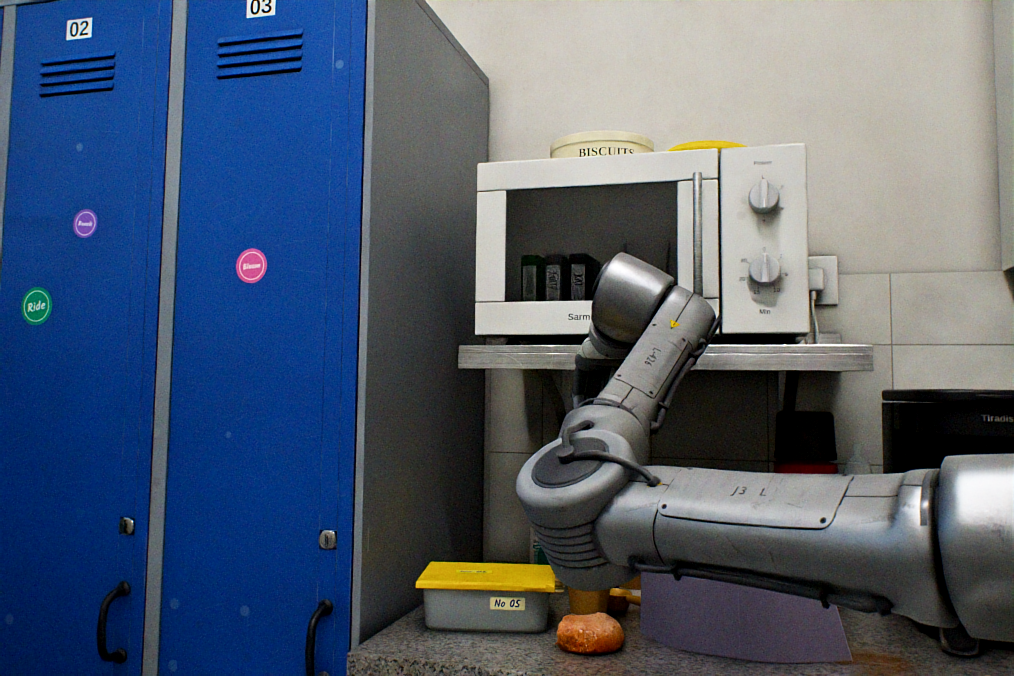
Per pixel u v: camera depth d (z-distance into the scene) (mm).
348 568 1106
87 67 1287
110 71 1278
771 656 1019
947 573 480
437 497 1378
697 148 1266
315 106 1176
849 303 1471
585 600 1152
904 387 1437
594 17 1649
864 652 1066
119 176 1257
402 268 1246
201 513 1173
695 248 1132
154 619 1179
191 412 1190
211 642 1152
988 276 1415
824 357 1119
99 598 1207
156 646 1175
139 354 1222
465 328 1527
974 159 1443
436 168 1390
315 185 1166
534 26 1681
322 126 1171
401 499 1234
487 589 1121
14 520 1258
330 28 1180
